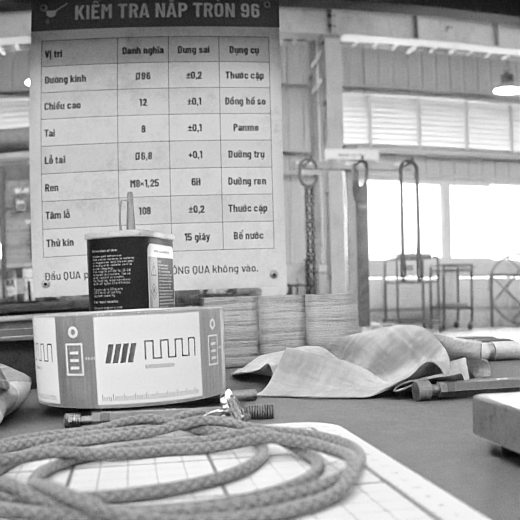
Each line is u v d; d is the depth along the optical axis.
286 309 0.626
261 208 0.699
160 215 0.682
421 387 0.411
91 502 0.191
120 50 0.650
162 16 0.652
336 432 0.319
